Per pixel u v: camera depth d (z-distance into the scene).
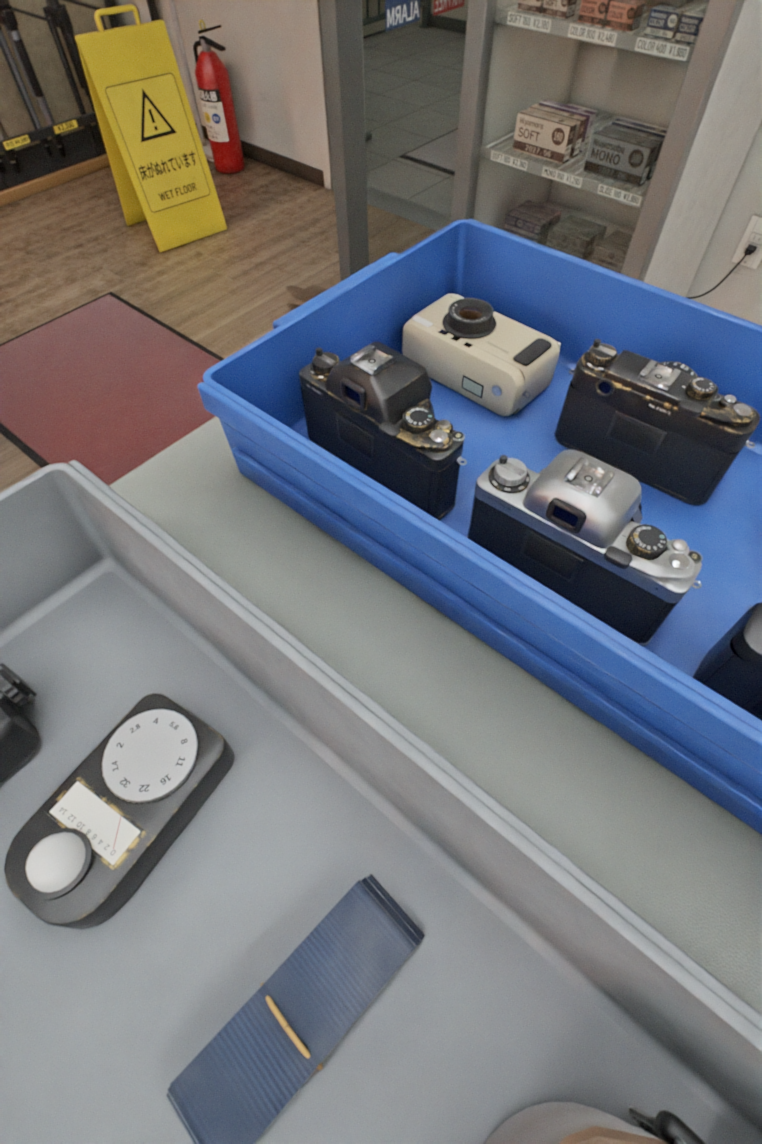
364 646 0.370
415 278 0.504
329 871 0.290
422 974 0.266
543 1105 0.231
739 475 0.449
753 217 1.538
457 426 0.482
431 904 0.282
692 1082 0.244
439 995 0.261
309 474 0.357
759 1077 0.201
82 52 1.723
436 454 0.371
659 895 0.290
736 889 0.291
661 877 0.294
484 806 0.228
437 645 0.370
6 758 0.306
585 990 0.262
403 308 0.513
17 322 1.847
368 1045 0.251
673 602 0.320
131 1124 0.237
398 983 0.264
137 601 0.383
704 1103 0.241
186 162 2.018
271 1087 0.223
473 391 0.490
